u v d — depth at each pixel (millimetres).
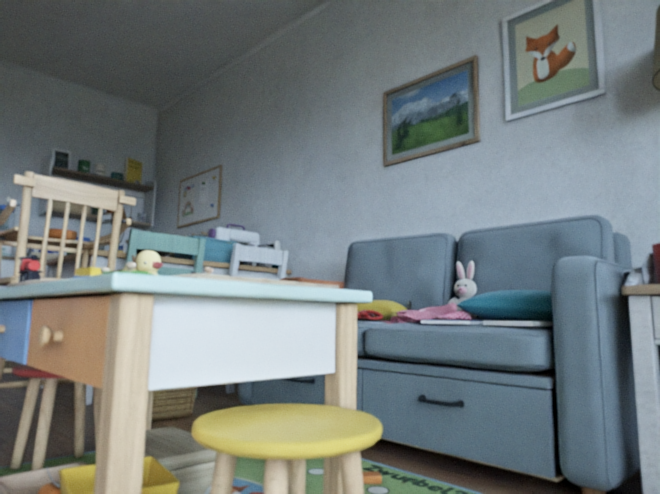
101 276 616
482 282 1960
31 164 4267
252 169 3770
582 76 2051
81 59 4152
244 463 1427
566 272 1201
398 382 1531
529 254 1852
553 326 1245
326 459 873
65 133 4486
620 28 1975
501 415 1283
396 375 1539
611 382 1135
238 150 3946
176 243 2577
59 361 763
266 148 3667
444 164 2509
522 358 1241
